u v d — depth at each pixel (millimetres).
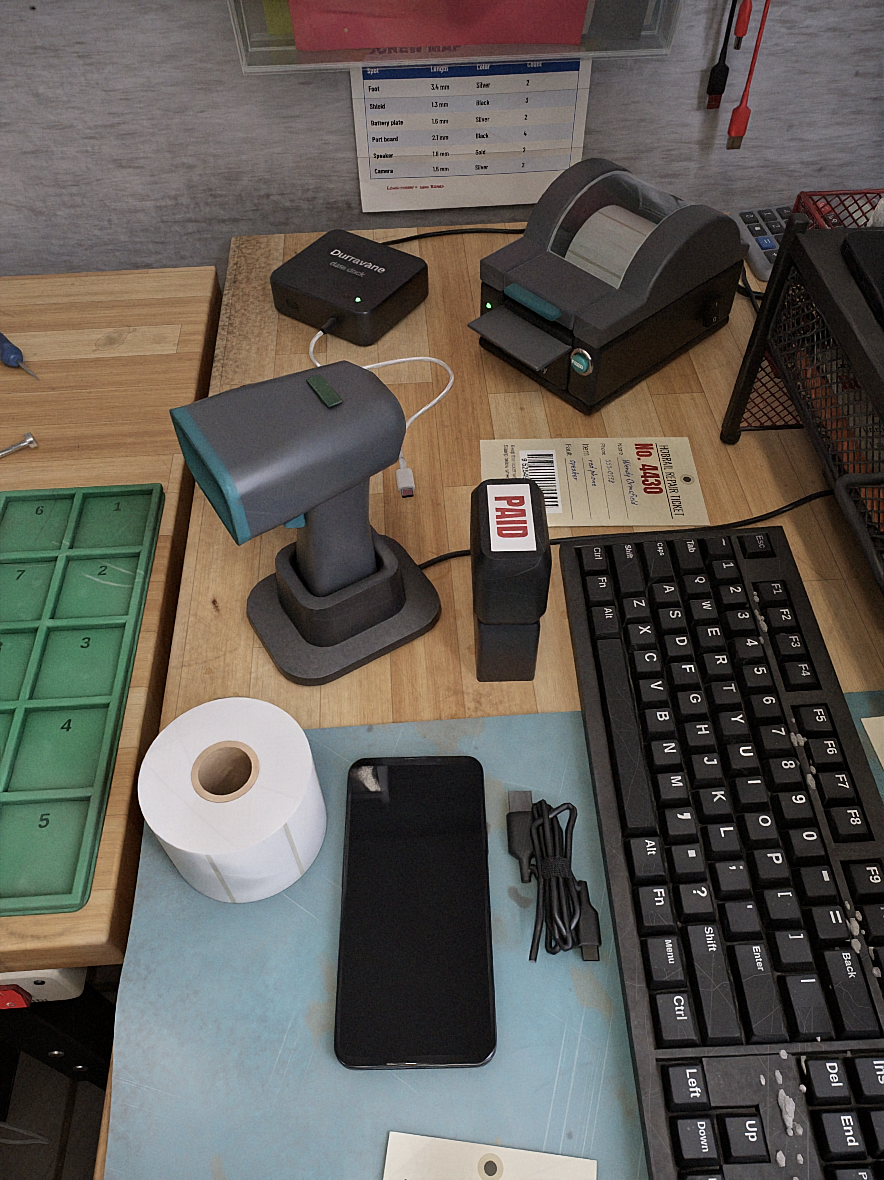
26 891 453
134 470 651
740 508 599
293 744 420
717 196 860
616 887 422
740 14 696
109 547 590
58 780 492
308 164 808
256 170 809
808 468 622
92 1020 764
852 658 522
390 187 824
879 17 746
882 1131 350
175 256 869
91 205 824
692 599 526
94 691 528
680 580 534
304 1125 376
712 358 700
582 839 453
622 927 411
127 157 792
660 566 538
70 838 471
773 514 583
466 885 429
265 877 418
